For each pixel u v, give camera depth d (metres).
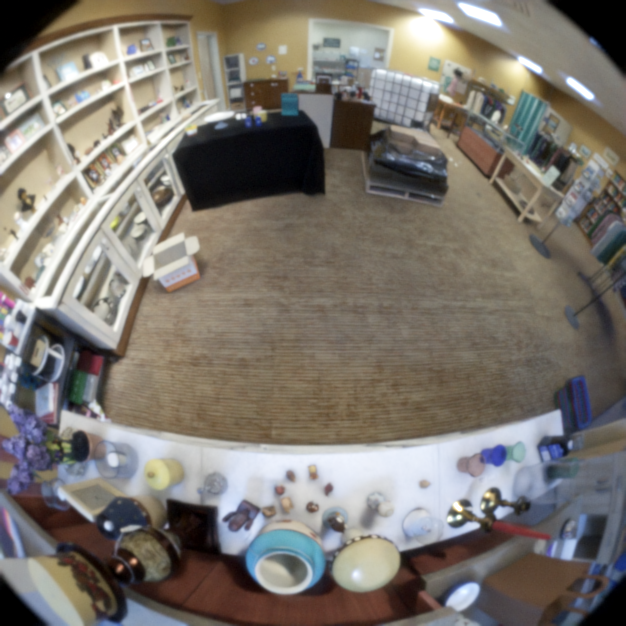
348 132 2.609
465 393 1.408
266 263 1.829
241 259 1.844
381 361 1.505
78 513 0.469
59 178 0.843
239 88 3.405
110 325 1.353
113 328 1.380
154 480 0.408
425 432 1.302
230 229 2.005
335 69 4.133
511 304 1.757
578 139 1.976
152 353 1.471
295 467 0.532
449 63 2.575
